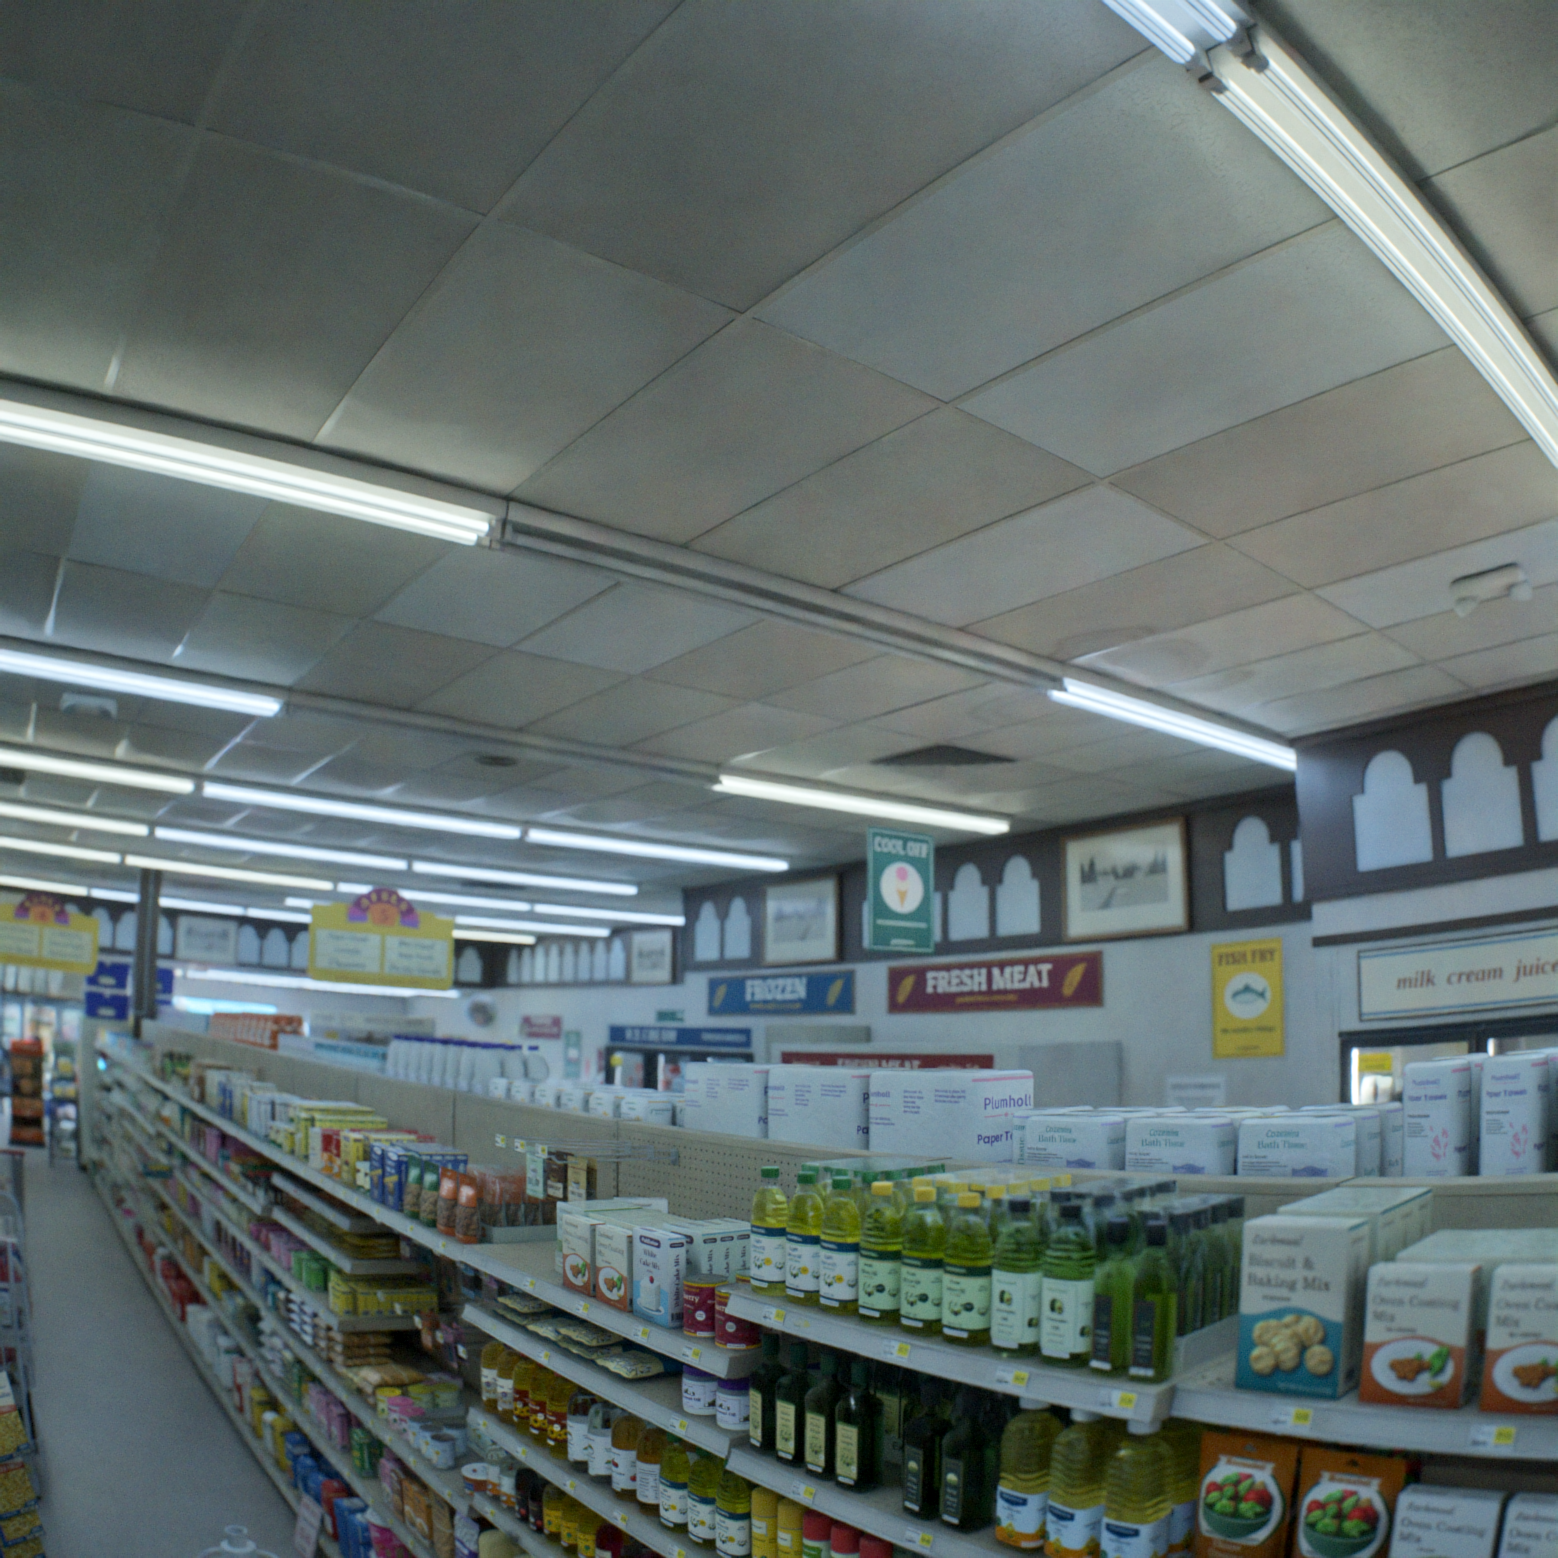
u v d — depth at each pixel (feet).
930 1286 5.393
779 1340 6.360
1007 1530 4.665
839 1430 5.641
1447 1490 3.324
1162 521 11.243
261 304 7.439
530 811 26.729
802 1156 8.487
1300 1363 3.909
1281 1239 4.119
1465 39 4.693
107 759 21.722
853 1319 5.757
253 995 71.262
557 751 20.011
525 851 32.809
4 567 11.741
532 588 13.183
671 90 5.722
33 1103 42.533
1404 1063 19.985
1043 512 11.161
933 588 13.195
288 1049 22.471
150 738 20.059
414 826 29.044
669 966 51.912
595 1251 7.801
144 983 38.371
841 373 8.763
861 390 9.011
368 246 6.937
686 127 6.032
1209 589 12.966
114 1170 31.777
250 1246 15.709
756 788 22.339
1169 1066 24.611
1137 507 10.959
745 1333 6.541
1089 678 16.036
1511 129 5.294
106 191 5.926
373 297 7.522
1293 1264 4.049
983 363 8.568
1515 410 7.775
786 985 35.407
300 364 8.293
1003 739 19.923
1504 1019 15.699
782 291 7.663
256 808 27.008
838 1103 9.168
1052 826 28.209
